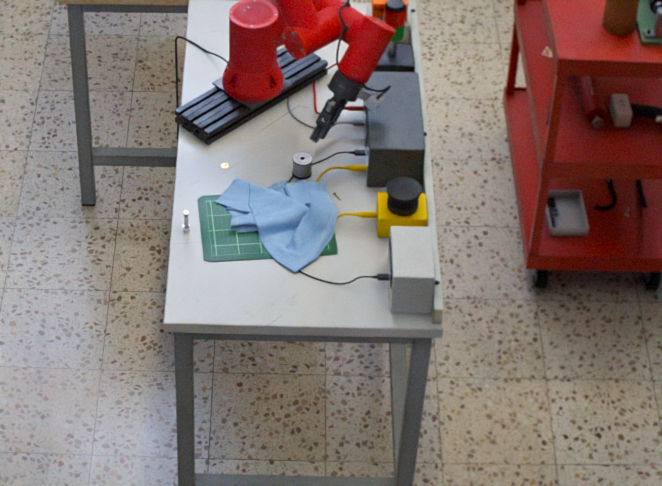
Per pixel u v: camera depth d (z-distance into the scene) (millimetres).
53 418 4584
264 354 4722
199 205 4005
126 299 4895
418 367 3810
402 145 3952
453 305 4827
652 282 4777
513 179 5201
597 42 4298
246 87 4182
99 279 4957
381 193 3926
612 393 4561
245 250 3891
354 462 4434
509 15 5811
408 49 4312
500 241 5007
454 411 4543
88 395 4638
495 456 4425
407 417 3927
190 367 3860
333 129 4188
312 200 3983
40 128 5455
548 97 4678
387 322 3715
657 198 4866
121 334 4797
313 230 3904
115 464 4462
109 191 5227
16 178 5287
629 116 4547
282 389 4627
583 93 4621
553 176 4498
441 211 5109
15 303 4899
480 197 5148
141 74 5635
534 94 4689
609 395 4556
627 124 4566
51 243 5072
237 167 4099
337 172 4074
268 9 4119
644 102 4651
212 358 4719
